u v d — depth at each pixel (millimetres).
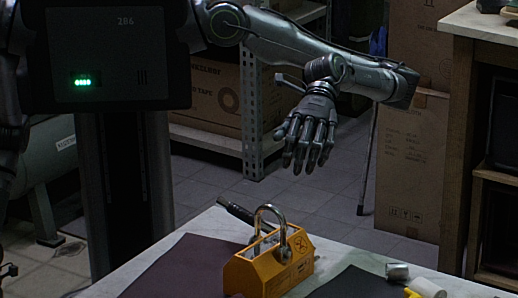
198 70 4188
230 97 4179
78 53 2257
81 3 2210
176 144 4451
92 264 2736
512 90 3385
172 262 1989
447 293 1972
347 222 3937
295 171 1983
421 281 1910
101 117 2540
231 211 2057
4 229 3686
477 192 3389
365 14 4653
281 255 1888
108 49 2271
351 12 4626
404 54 3608
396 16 3560
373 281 1988
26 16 2191
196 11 2306
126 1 2234
